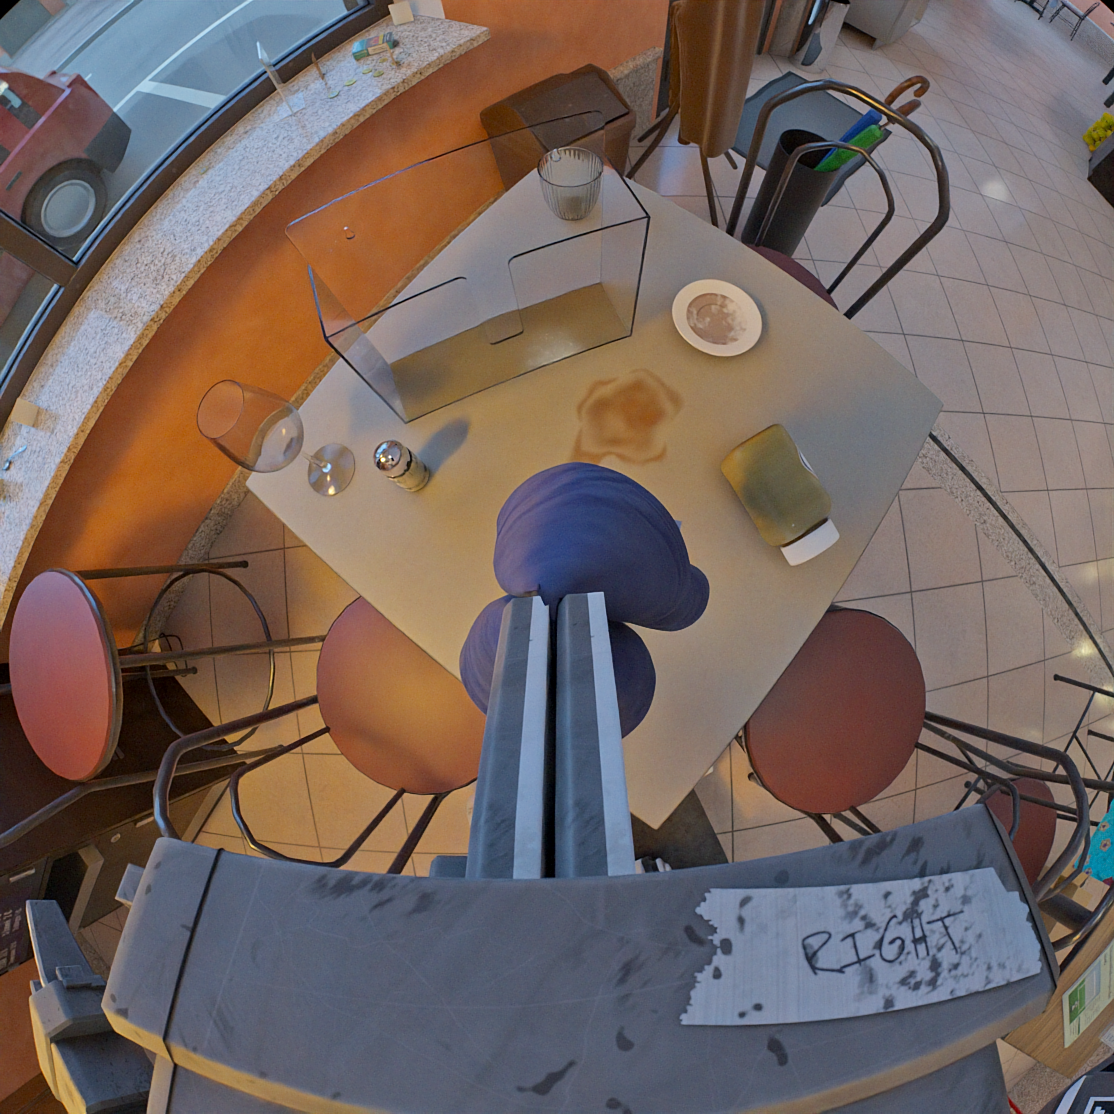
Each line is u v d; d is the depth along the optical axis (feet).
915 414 1.888
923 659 4.125
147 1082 0.332
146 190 2.051
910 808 4.020
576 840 0.176
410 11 2.119
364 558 1.956
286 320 3.538
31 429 2.111
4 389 1.992
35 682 2.017
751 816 4.115
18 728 2.279
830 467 1.892
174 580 3.594
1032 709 3.995
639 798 1.839
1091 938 1.570
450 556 1.939
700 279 1.975
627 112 3.118
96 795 2.552
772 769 2.699
